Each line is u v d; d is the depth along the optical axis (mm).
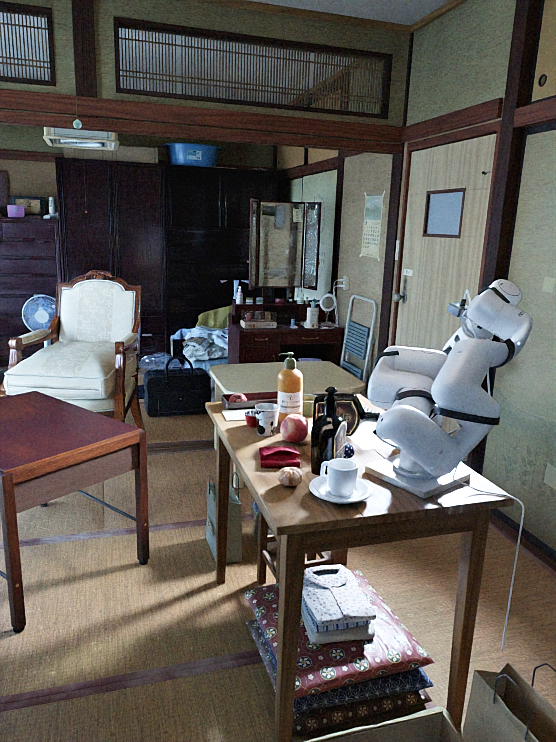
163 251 5227
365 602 1681
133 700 1628
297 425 1644
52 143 4223
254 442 1679
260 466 1513
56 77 2790
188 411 4052
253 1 2938
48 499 1882
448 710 1580
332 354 4401
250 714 1596
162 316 5460
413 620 2005
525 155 2479
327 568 1814
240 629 1929
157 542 2436
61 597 2060
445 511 1332
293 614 1322
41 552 2332
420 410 1238
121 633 1890
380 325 3723
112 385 2997
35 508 2684
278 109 3129
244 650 1834
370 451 1643
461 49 2806
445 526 1387
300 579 1303
